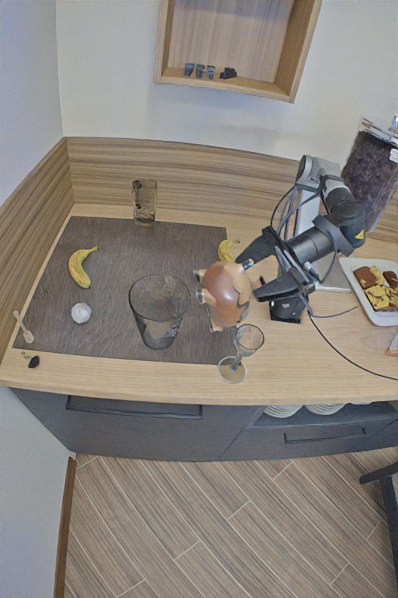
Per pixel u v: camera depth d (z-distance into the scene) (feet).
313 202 2.388
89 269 2.822
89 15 1.979
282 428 3.079
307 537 3.932
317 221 1.642
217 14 2.037
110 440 3.354
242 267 1.601
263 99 2.713
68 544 3.421
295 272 1.606
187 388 2.212
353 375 2.482
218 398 2.200
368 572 3.539
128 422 2.808
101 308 2.549
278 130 2.974
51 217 2.854
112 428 2.975
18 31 1.512
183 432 3.058
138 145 3.016
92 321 2.450
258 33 2.169
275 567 3.598
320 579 3.483
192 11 2.011
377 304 2.986
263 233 1.774
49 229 2.846
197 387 2.229
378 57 2.260
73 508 3.783
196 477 4.417
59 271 2.750
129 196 3.504
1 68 1.497
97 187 3.377
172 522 3.909
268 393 2.275
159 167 3.234
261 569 3.567
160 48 1.845
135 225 3.357
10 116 1.803
